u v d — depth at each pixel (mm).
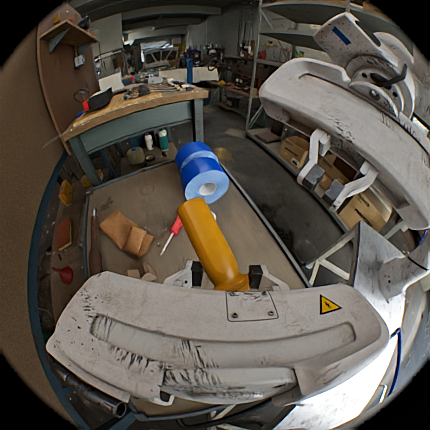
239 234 468
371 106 67
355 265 404
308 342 52
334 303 72
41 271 770
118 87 818
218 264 124
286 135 1753
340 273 748
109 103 469
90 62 548
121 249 414
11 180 138
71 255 728
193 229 132
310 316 67
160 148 1506
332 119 86
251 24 2325
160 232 461
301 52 1958
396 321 214
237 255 428
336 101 83
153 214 499
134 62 5862
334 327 57
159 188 570
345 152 103
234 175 1525
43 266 804
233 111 2711
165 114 582
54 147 352
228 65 1998
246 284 122
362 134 73
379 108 62
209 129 2140
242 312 75
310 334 57
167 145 1446
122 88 818
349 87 75
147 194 551
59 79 253
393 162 59
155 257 413
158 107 543
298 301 80
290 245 1093
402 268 247
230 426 228
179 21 3534
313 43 701
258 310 76
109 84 759
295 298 83
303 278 373
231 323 67
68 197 942
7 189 124
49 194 362
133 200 532
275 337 57
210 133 2058
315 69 89
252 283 128
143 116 542
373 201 833
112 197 539
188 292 88
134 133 581
